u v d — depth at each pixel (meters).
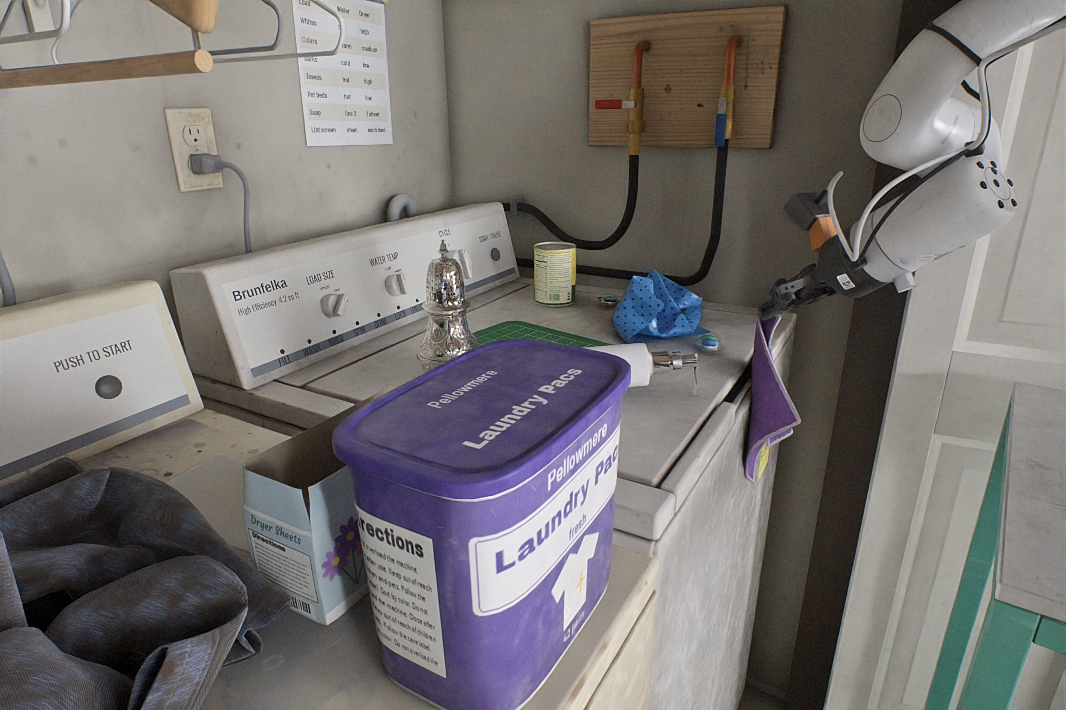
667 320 1.000
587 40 1.213
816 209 0.746
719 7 1.083
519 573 0.345
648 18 1.128
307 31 1.071
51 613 0.427
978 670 0.504
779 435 0.895
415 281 1.105
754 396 0.851
